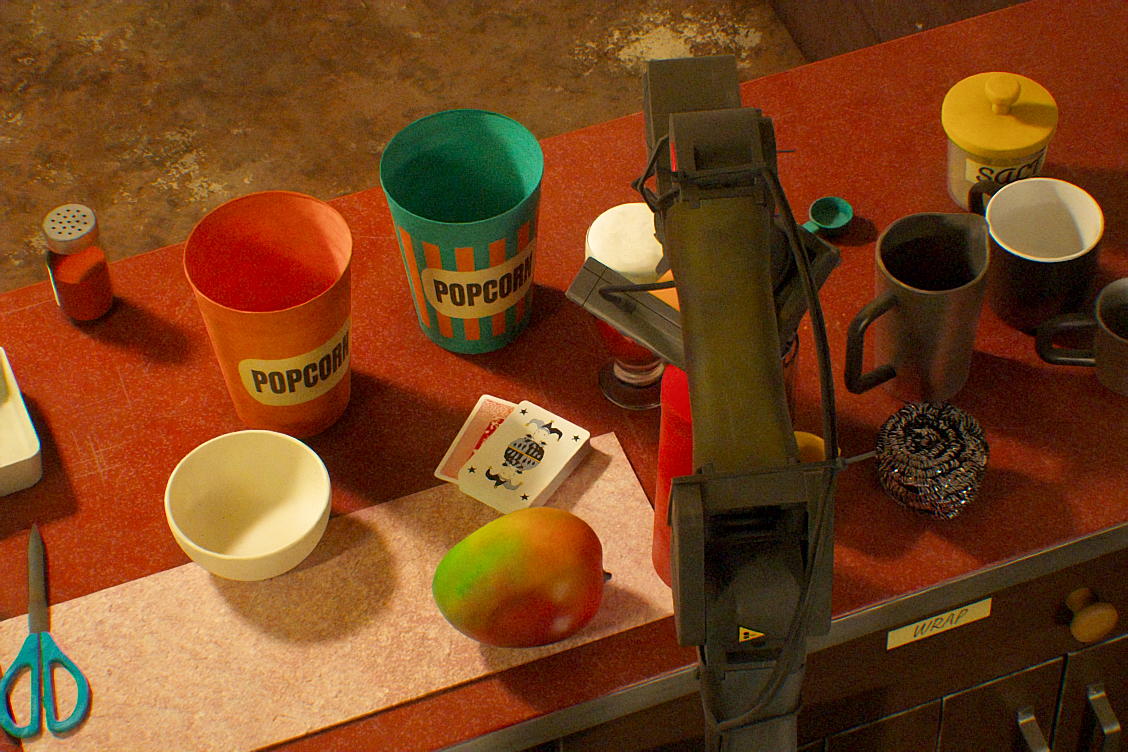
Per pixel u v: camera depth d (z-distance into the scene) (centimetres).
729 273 149.5
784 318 167.2
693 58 162.6
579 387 202.4
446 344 204.8
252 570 186.5
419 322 207.6
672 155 155.5
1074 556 192.4
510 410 199.5
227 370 195.4
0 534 194.9
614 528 192.7
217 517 193.7
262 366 192.2
